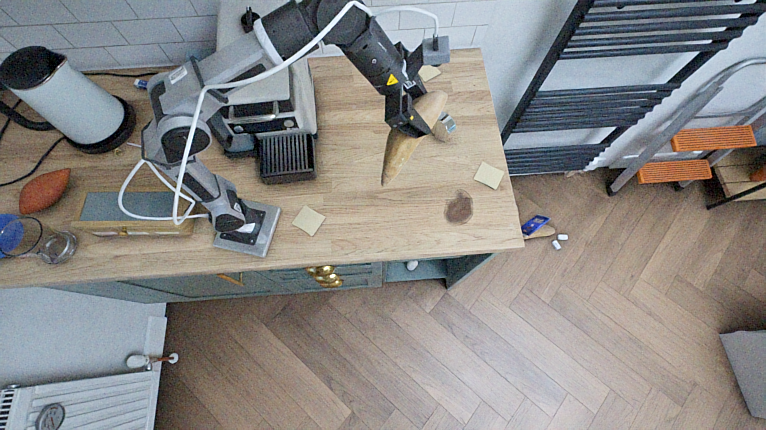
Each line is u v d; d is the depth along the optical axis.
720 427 1.503
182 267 0.814
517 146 1.639
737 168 1.767
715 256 1.757
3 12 0.830
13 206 0.865
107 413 1.148
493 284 1.709
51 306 1.086
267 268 0.837
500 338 1.624
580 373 1.574
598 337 1.626
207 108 0.434
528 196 1.867
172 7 0.850
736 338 1.553
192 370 1.577
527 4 0.927
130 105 0.967
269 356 1.597
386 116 0.479
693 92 1.347
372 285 1.500
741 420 1.512
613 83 1.260
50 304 1.083
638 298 1.687
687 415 1.518
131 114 0.932
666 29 0.910
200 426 1.503
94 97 0.832
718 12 0.872
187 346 1.612
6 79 0.723
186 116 0.431
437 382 1.561
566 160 1.604
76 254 0.824
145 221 0.769
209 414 1.518
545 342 1.619
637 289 1.701
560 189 1.881
